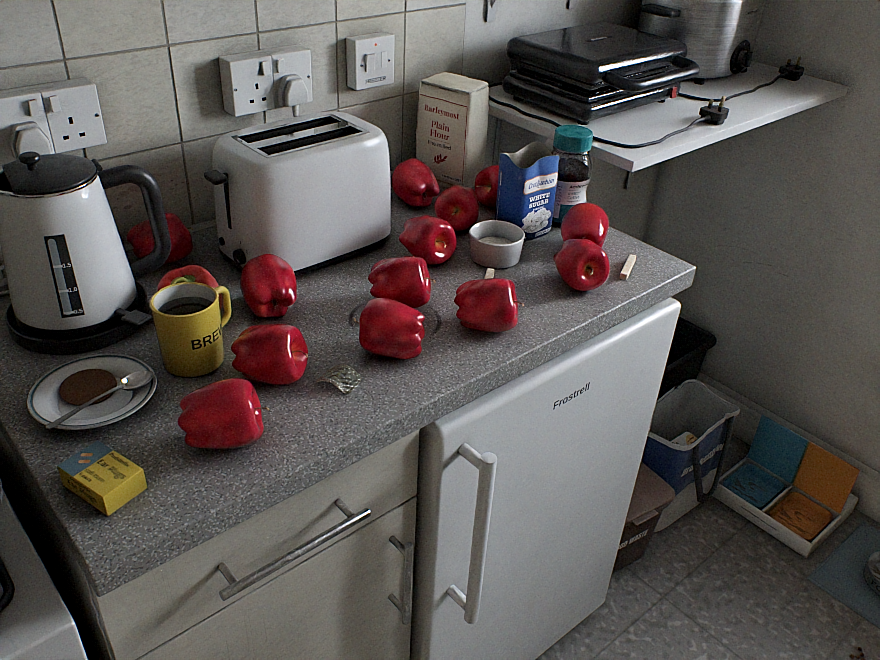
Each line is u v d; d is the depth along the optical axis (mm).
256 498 846
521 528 1312
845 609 1841
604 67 1398
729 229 2133
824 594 1874
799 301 2047
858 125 1790
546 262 1287
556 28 1697
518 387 1114
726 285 2199
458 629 1330
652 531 1883
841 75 1781
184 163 1266
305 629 1070
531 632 1558
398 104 1499
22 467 896
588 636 1750
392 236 1340
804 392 2126
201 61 1206
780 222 2013
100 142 1123
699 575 1904
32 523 1055
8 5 1006
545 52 1453
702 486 1969
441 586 1219
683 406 2123
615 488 1504
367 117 1464
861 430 2036
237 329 1089
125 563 765
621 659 1707
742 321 2199
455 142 1449
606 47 1473
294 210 1145
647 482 1851
